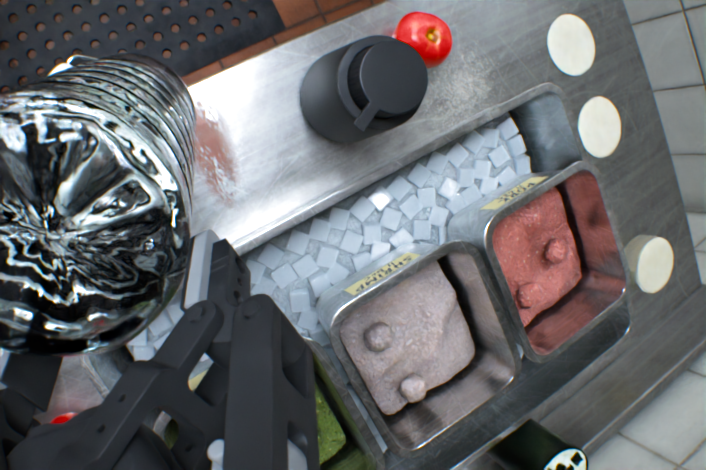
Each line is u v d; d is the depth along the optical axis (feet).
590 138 2.234
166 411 0.454
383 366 1.692
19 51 3.791
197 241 0.567
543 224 1.851
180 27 4.209
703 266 2.935
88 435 0.388
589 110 2.217
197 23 4.253
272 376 0.384
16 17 3.776
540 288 1.902
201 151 1.689
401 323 1.730
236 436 0.355
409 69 1.422
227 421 0.368
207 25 4.283
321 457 1.662
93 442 0.380
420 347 1.745
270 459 0.332
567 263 1.919
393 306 1.712
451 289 1.741
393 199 1.852
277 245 1.728
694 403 2.085
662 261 2.363
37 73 3.887
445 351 1.763
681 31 2.998
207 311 0.468
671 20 3.020
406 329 1.734
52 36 3.865
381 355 1.704
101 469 0.367
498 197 1.804
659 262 2.356
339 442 1.679
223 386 0.482
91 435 0.386
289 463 0.353
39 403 0.568
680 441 1.949
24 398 0.554
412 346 1.741
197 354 0.446
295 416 0.395
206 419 0.456
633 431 2.123
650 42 3.247
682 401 2.130
